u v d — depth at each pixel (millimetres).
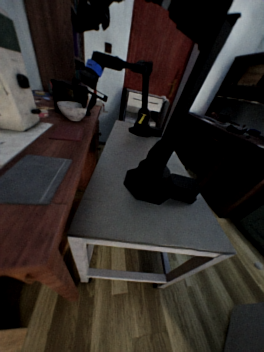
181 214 397
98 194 396
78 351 510
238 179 1072
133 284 714
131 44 1530
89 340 536
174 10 229
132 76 1738
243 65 1564
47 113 539
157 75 1764
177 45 1585
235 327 591
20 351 486
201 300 716
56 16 835
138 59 1628
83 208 345
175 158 731
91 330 558
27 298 596
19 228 170
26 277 561
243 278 854
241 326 566
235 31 1380
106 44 1318
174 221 370
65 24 862
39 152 320
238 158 1084
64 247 423
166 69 1732
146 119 908
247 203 1112
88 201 367
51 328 542
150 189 425
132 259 814
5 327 521
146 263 812
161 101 1364
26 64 868
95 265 750
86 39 1286
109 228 314
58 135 410
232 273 866
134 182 462
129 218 349
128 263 792
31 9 805
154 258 845
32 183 231
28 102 393
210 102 1846
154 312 641
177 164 674
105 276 561
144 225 340
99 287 676
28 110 396
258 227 1033
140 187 439
